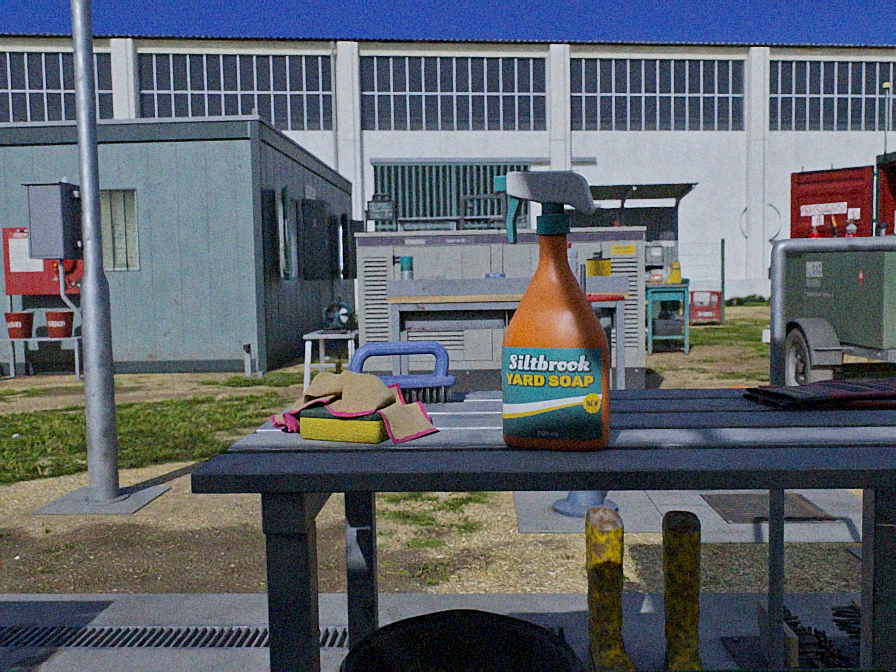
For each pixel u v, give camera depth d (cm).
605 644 189.4
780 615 179.0
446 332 580.7
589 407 77.7
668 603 190.9
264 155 872.3
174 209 858.6
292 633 76.1
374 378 89.5
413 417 88.6
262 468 74.4
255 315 862.4
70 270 845.9
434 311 421.1
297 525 74.3
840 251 174.0
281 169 945.5
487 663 109.5
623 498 348.4
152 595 250.4
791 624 198.2
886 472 70.5
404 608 236.7
